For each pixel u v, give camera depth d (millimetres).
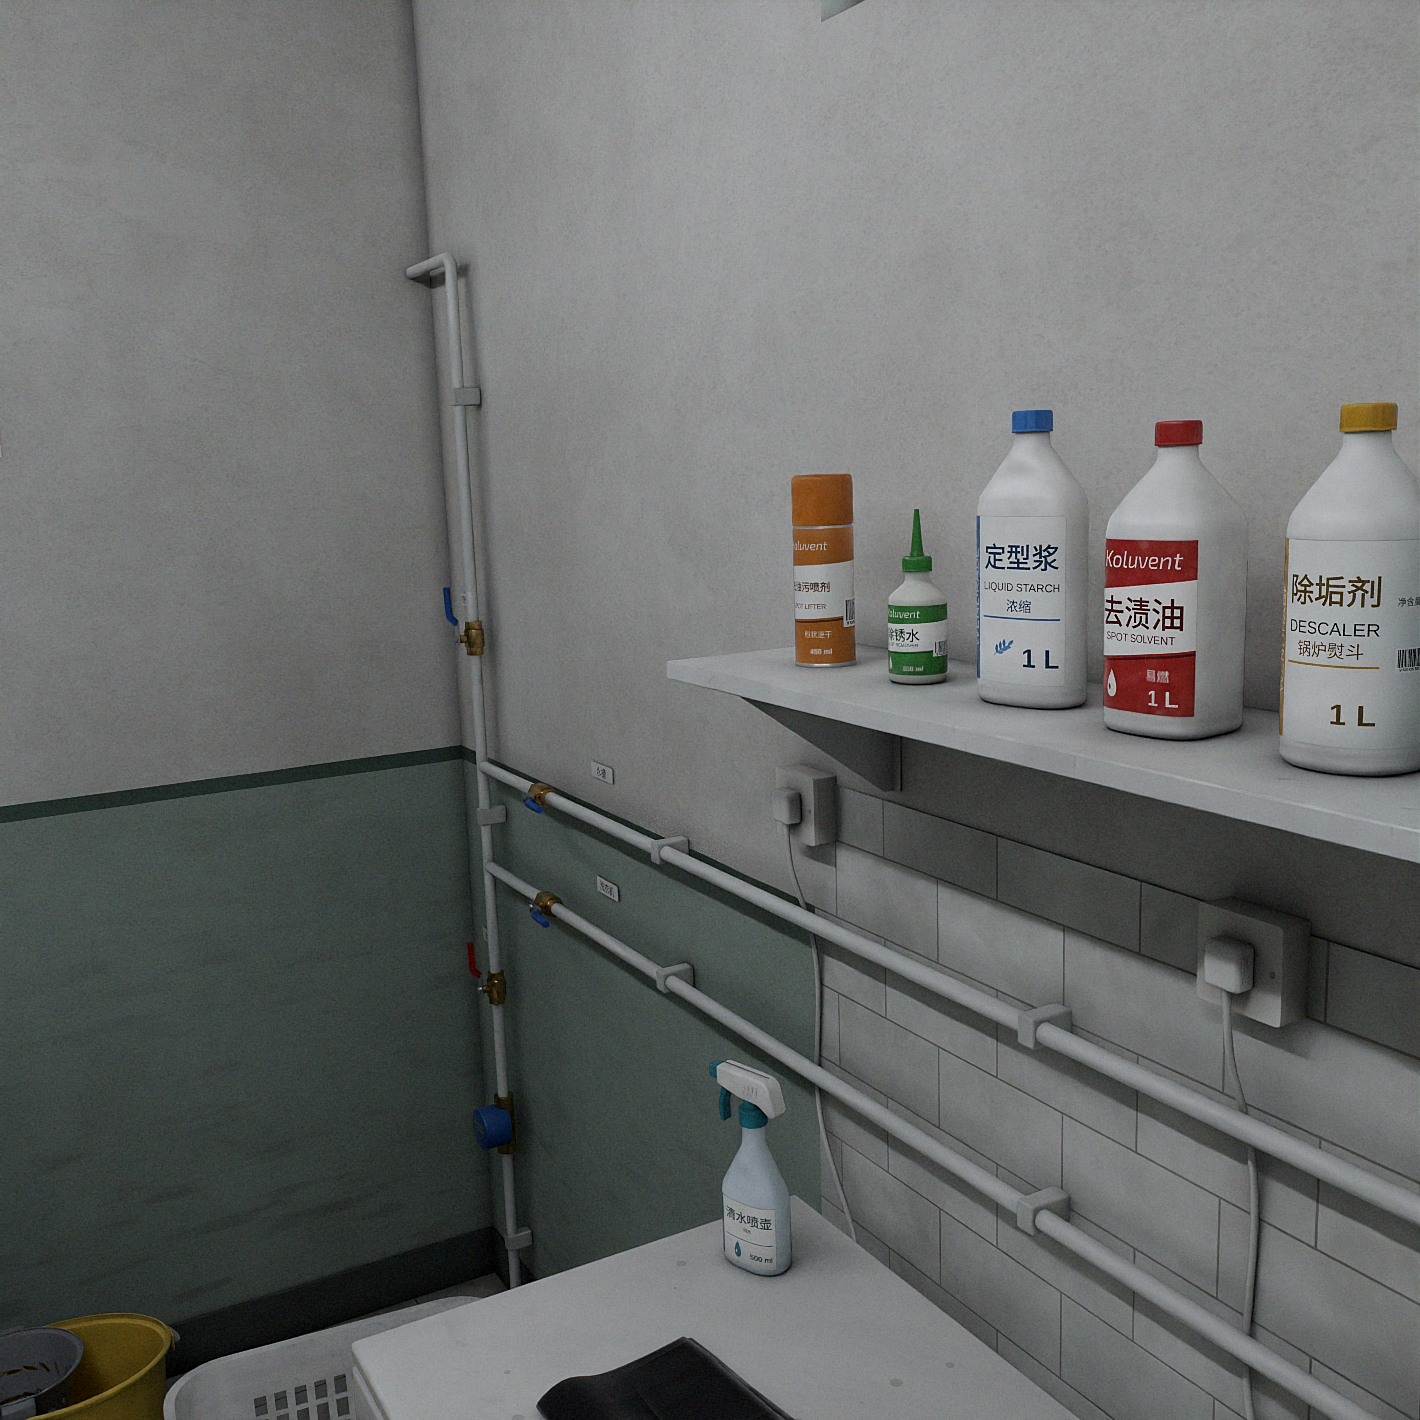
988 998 1466
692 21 1834
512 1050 2903
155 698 2651
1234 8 1122
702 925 2101
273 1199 2891
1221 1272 1283
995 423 1420
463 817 2986
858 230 1579
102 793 2627
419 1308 2572
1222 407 1176
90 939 2650
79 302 2500
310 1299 2953
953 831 1549
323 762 2823
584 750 2407
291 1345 2479
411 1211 3046
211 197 2584
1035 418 1186
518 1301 1584
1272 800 885
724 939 2046
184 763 2692
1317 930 1154
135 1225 2761
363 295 2741
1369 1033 1118
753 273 1776
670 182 1931
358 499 2788
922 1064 1650
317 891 2852
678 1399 1395
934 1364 1449
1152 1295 1296
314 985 2874
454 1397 1425
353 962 2909
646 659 2162
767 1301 1568
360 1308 3011
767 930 1935
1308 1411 1215
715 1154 2151
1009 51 1343
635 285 2054
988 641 1233
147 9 2492
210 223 2589
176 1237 2804
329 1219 2957
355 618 2817
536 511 2470
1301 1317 1209
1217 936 1187
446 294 2590
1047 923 1433
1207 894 1250
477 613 2690
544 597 2483
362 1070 2949
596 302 2171
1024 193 1347
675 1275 1624
